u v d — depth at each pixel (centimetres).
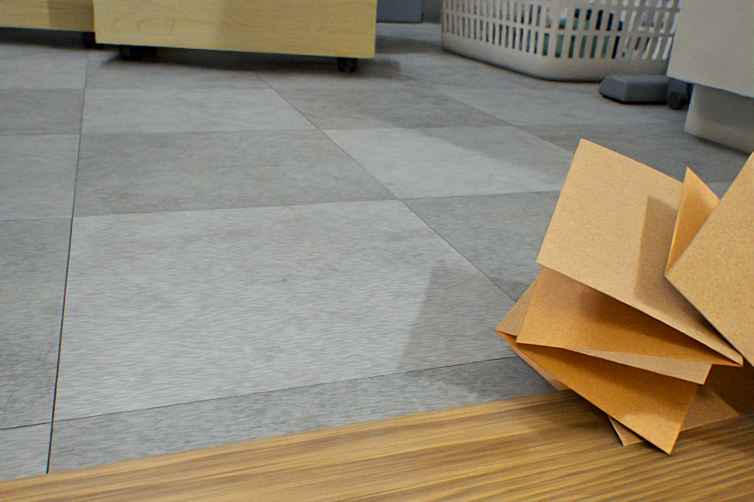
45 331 43.3
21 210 61.9
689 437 37.3
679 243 35.1
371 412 37.7
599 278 34.3
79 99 105.4
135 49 140.3
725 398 39.8
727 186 83.1
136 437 34.6
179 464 32.9
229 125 96.0
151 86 118.2
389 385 40.2
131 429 35.2
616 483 33.6
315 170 78.8
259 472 32.8
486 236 63.1
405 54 177.9
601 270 34.9
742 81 92.7
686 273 32.9
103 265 52.6
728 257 33.7
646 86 129.8
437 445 35.4
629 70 156.1
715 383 40.3
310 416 37.0
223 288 50.3
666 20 163.1
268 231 60.9
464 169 82.9
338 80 135.4
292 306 48.4
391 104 116.6
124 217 61.9
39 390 37.7
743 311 33.5
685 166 90.7
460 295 51.6
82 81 118.5
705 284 33.1
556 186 78.8
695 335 33.2
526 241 62.6
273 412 37.2
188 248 56.5
